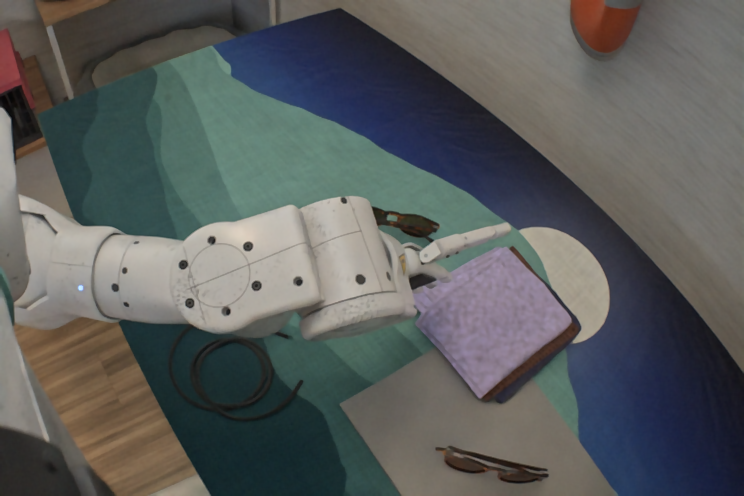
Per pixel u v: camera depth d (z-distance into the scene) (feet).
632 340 1.977
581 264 2.299
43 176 5.474
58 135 3.061
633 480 1.514
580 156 3.295
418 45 4.438
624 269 2.256
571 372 1.919
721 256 2.298
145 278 1.279
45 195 5.668
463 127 3.004
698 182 2.349
